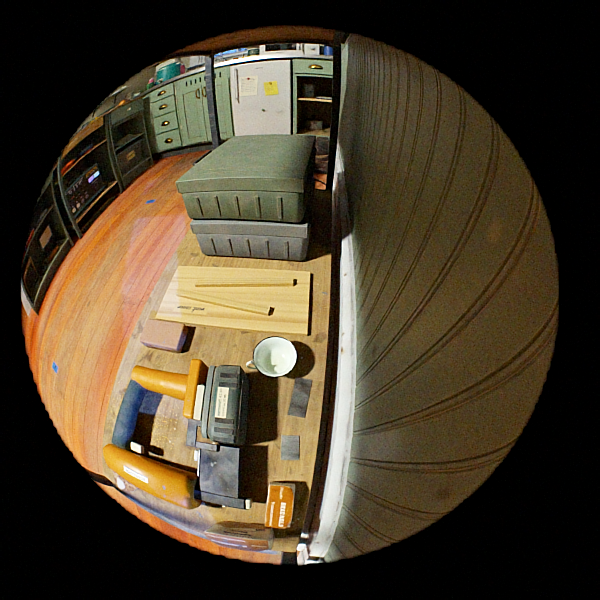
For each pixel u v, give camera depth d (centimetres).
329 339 61.0
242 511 25.5
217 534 15.7
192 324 48.7
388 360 23.7
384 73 19.6
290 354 42.2
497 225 7.6
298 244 55.0
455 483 5.9
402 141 20.7
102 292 72.9
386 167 28.4
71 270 82.9
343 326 45.9
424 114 13.3
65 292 73.4
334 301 67.8
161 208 108.0
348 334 44.0
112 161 107.7
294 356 40.8
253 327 47.7
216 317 49.1
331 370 55.2
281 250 57.2
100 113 74.4
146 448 31.3
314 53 86.1
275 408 38.8
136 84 92.5
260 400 39.7
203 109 130.1
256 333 48.2
